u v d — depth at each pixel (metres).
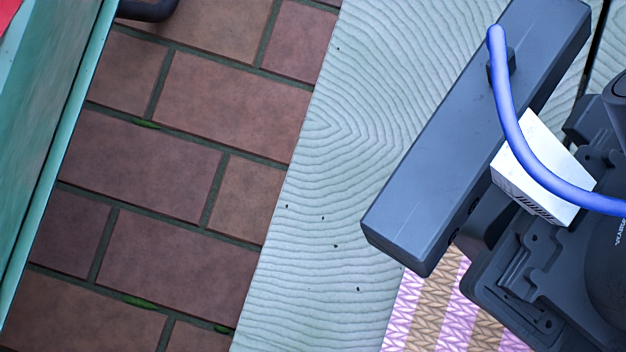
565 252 0.599
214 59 1.747
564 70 0.595
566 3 0.582
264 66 1.743
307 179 0.856
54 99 1.197
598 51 0.872
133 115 1.732
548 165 0.582
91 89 1.737
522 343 0.833
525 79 0.575
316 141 0.860
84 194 1.715
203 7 1.757
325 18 1.755
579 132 0.625
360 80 0.868
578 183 0.590
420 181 0.569
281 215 0.852
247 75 1.741
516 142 0.535
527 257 0.600
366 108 0.864
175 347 1.678
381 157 0.858
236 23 1.753
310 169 0.857
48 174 1.132
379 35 0.873
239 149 1.724
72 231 1.704
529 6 0.584
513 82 0.575
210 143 1.727
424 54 0.871
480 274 0.606
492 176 0.583
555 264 0.598
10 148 1.318
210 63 1.744
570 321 0.609
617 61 0.870
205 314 1.685
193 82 1.739
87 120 1.730
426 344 0.833
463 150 0.570
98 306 1.687
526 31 0.581
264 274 0.845
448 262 0.842
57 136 1.140
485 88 0.577
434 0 0.877
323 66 0.869
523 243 0.599
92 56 1.151
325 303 0.842
